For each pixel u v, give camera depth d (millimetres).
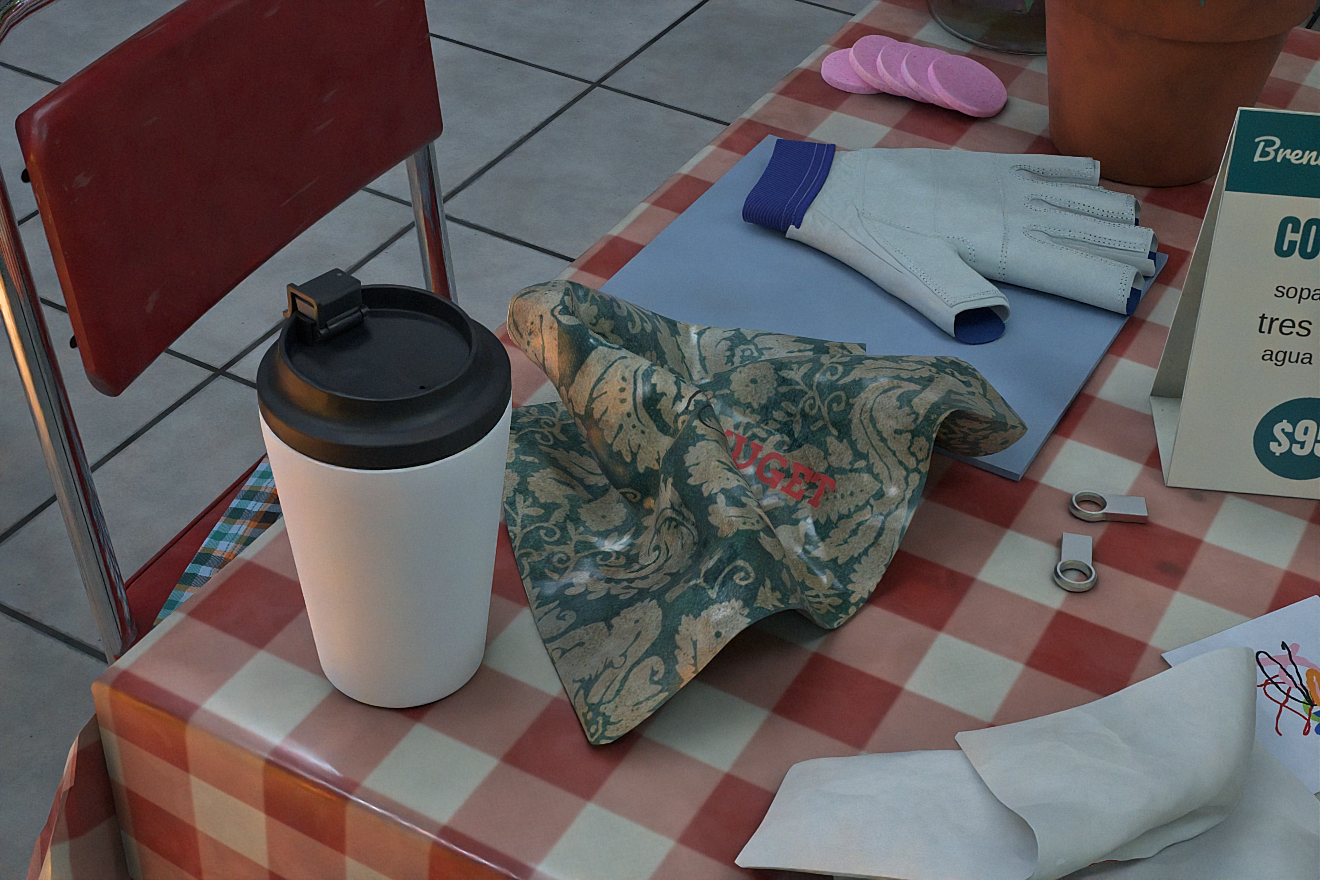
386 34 1209
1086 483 815
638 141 2550
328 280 645
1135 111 979
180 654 715
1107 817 601
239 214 1123
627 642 700
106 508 1925
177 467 1980
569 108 2614
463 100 2621
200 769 698
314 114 1168
